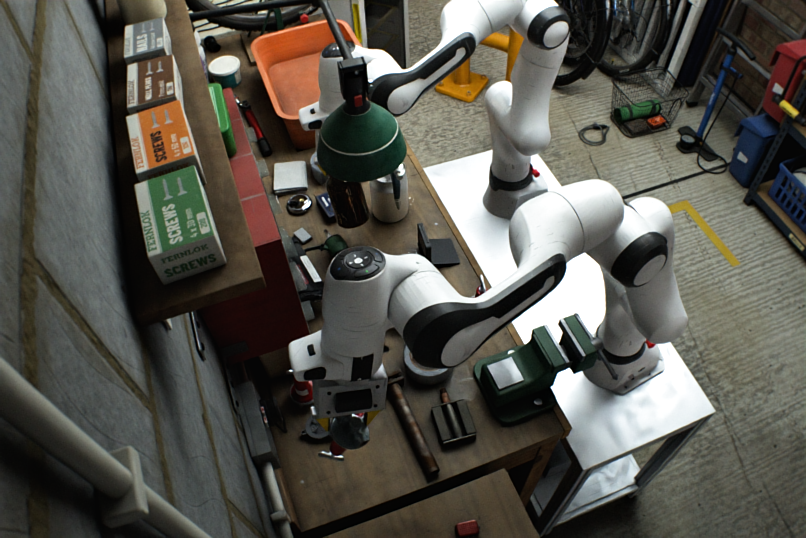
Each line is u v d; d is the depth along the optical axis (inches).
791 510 78.98
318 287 57.20
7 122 15.09
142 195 23.78
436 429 51.79
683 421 58.47
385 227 65.13
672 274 47.48
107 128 28.28
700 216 111.46
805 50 91.94
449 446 50.86
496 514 46.22
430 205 66.79
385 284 31.52
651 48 123.09
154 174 24.96
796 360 92.98
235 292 23.54
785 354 93.72
